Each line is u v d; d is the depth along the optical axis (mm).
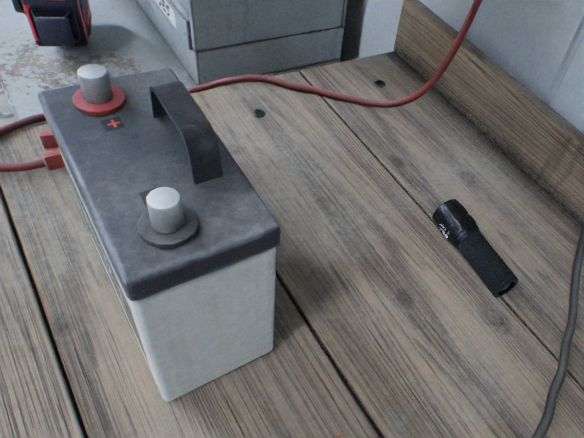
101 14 868
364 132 635
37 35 722
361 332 453
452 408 423
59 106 345
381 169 596
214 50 761
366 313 467
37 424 359
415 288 495
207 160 318
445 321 477
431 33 693
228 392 398
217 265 303
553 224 590
